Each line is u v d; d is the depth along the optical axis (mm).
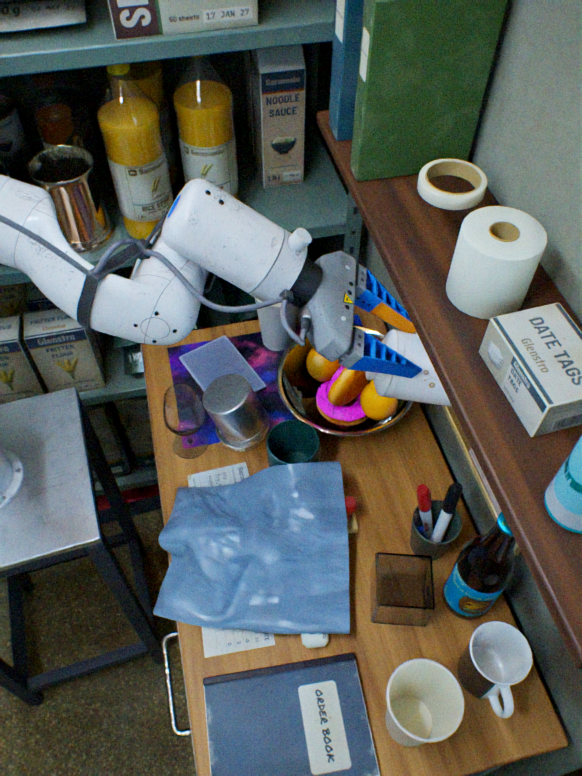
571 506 517
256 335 1275
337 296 682
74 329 1371
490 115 796
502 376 624
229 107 1115
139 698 1618
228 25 953
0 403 1494
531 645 958
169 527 984
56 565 1824
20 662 1540
